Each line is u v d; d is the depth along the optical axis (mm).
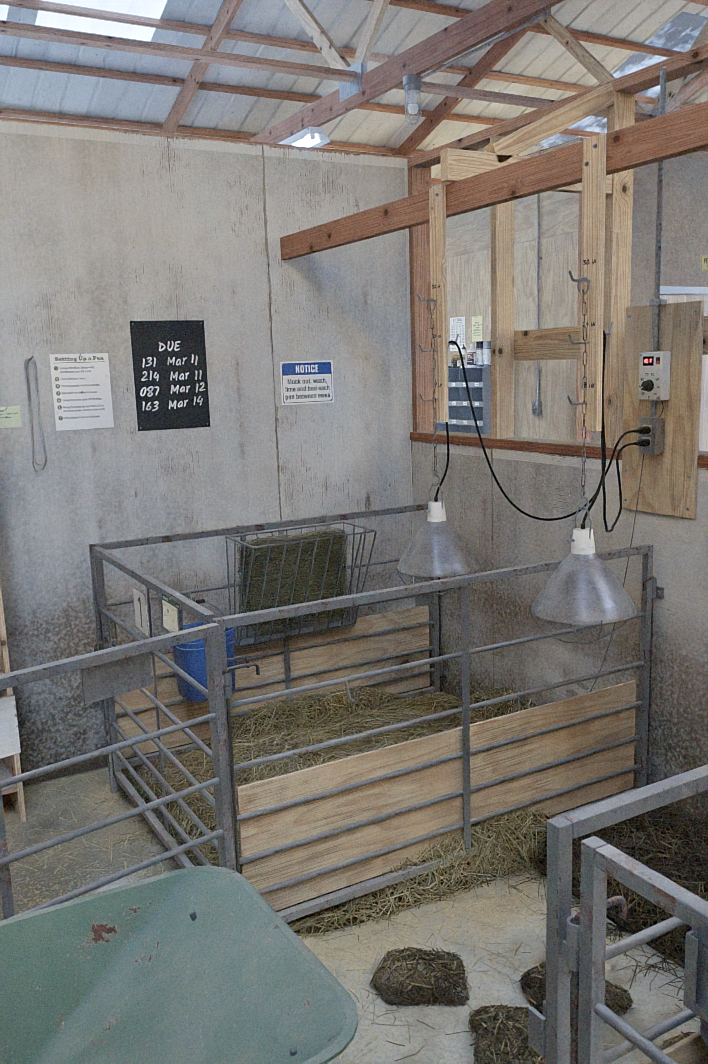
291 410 3891
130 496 3601
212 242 3615
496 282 3571
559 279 6667
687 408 2816
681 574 2938
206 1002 1480
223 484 3787
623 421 3048
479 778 2780
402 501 4238
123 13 6640
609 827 2880
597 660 3320
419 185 3995
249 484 3845
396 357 4109
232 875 1694
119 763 3405
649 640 3035
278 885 2461
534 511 3523
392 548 4249
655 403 2894
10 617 3442
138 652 2077
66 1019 1566
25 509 3411
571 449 3294
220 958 1542
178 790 3247
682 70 2758
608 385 3127
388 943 2521
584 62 6966
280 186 3720
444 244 2780
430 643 4275
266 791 2416
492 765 2799
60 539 3491
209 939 1591
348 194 3875
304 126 5880
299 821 2481
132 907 1657
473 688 4017
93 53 7031
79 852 3057
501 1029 2090
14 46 6814
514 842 2840
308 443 3954
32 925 1583
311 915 2577
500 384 3652
